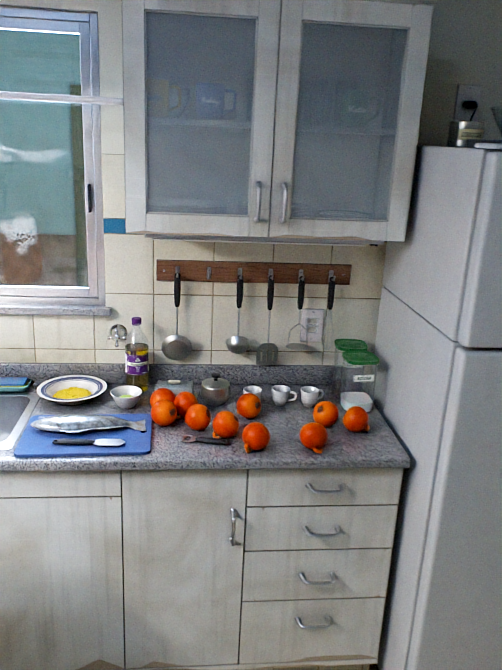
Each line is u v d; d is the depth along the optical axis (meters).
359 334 2.177
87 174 1.949
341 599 1.882
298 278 2.081
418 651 1.727
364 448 1.762
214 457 1.674
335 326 2.159
